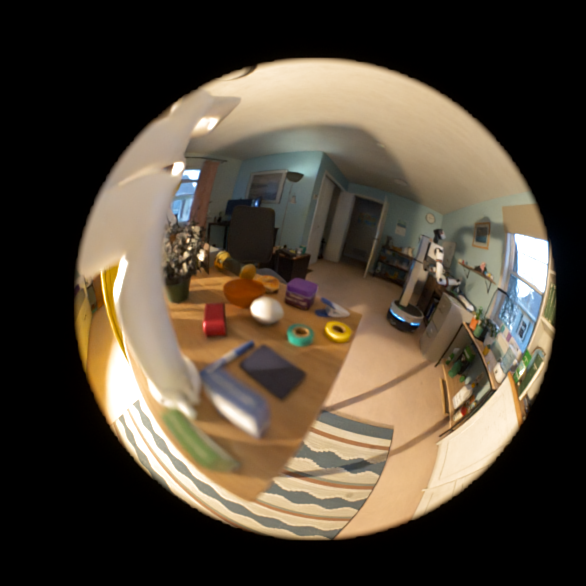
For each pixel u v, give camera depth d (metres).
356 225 5.544
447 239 2.742
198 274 0.550
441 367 1.414
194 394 0.155
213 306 0.341
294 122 1.065
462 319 1.222
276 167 2.488
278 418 0.198
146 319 0.094
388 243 3.878
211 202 2.581
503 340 0.560
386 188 3.331
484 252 1.176
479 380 0.736
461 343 1.281
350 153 1.933
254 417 0.117
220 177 2.452
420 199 2.944
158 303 0.115
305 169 2.333
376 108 0.449
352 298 2.614
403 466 0.432
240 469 0.093
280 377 0.260
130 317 0.071
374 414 0.903
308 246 3.211
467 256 1.740
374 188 3.680
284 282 1.351
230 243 1.216
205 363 0.243
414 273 1.851
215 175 2.223
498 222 0.642
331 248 4.437
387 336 1.842
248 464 0.107
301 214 2.688
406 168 1.722
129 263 0.060
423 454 0.475
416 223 3.576
